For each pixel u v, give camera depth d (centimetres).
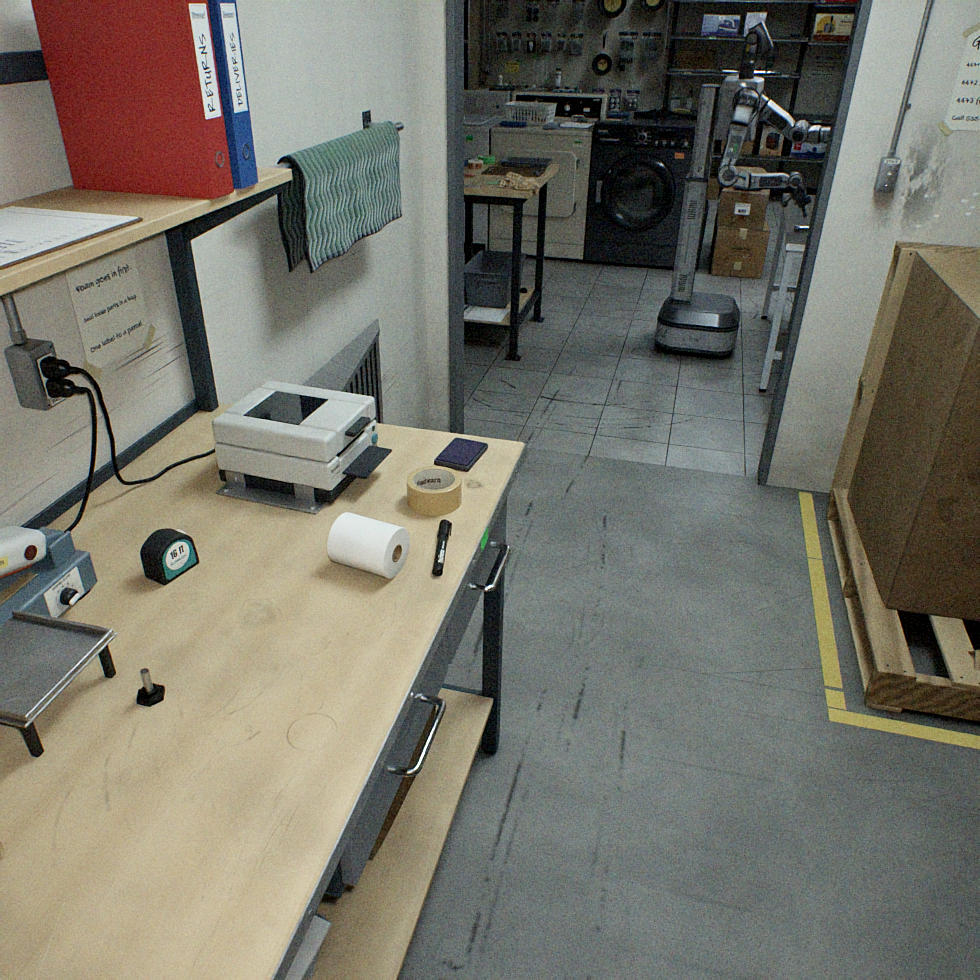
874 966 167.8
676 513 316.0
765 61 788.7
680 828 195.3
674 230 590.0
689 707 229.0
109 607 123.5
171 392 174.6
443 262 324.0
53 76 125.8
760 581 279.4
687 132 555.9
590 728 221.9
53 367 130.6
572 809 199.6
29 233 107.0
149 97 123.3
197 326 171.9
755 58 393.3
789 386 313.2
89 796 94.3
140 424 165.9
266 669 112.5
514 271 426.2
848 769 211.0
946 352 219.1
